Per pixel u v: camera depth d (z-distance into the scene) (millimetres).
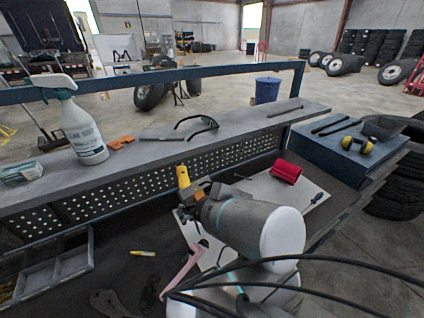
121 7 12853
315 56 11513
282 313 163
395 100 5568
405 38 11203
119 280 641
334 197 983
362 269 1438
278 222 228
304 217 876
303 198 977
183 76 708
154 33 14834
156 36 15031
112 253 724
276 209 243
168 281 643
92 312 560
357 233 1715
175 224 845
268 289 244
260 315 159
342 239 1666
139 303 584
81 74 6248
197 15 20734
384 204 1735
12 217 659
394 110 4749
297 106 988
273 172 1078
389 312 1195
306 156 1337
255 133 747
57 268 642
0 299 552
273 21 19390
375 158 1058
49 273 649
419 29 9883
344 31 13324
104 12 12514
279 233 227
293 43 18285
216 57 16079
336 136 1290
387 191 1662
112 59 6998
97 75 9080
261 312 163
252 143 1206
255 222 243
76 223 822
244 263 205
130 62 6729
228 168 1212
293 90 1122
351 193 1007
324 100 5362
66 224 797
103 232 803
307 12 15993
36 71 5541
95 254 718
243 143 1116
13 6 6634
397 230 1731
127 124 3846
